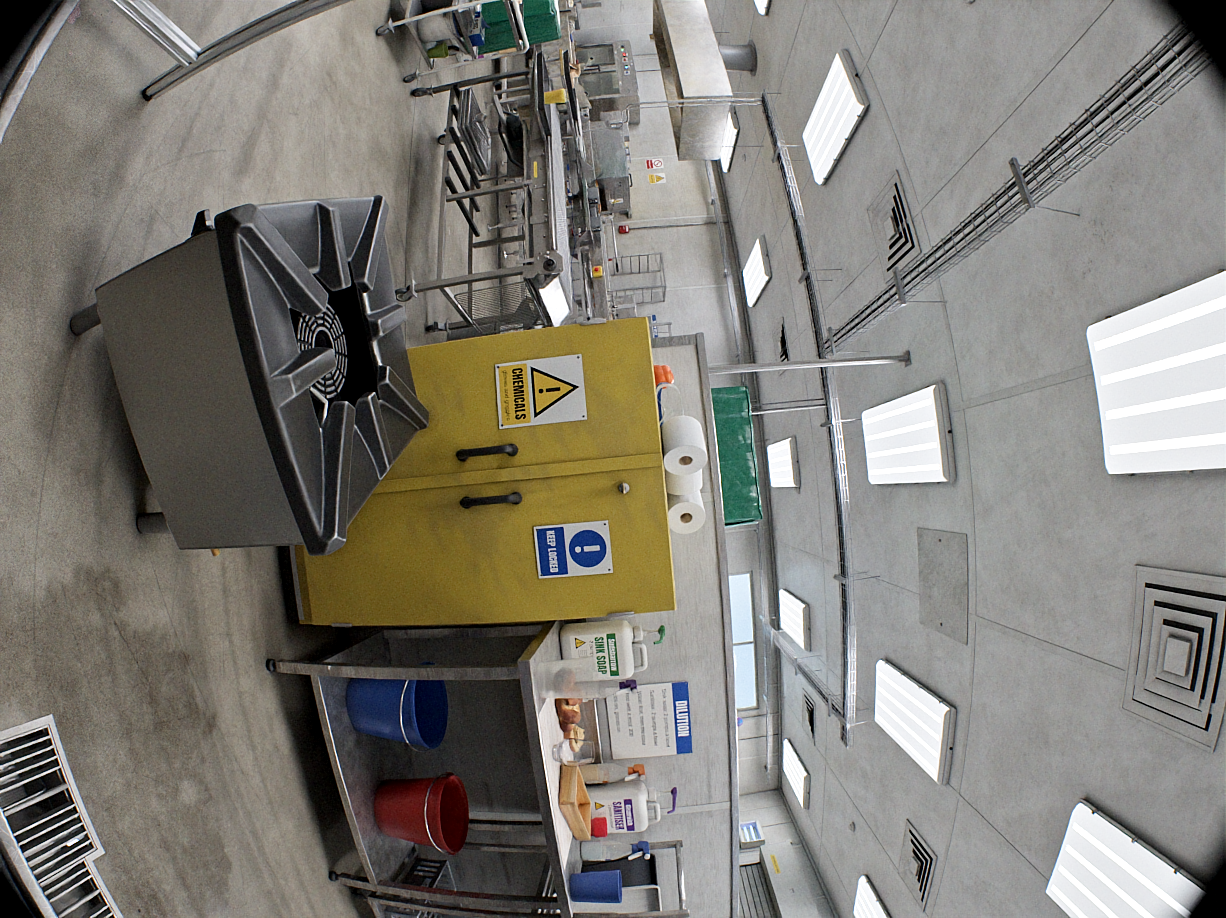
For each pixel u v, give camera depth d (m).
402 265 2.845
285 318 0.860
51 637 0.655
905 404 3.278
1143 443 1.264
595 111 7.955
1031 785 1.879
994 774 2.246
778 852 5.722
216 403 0.829
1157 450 1.192
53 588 0.689
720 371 3.355
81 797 0.591
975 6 1.502
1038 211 1.701
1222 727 0.761
